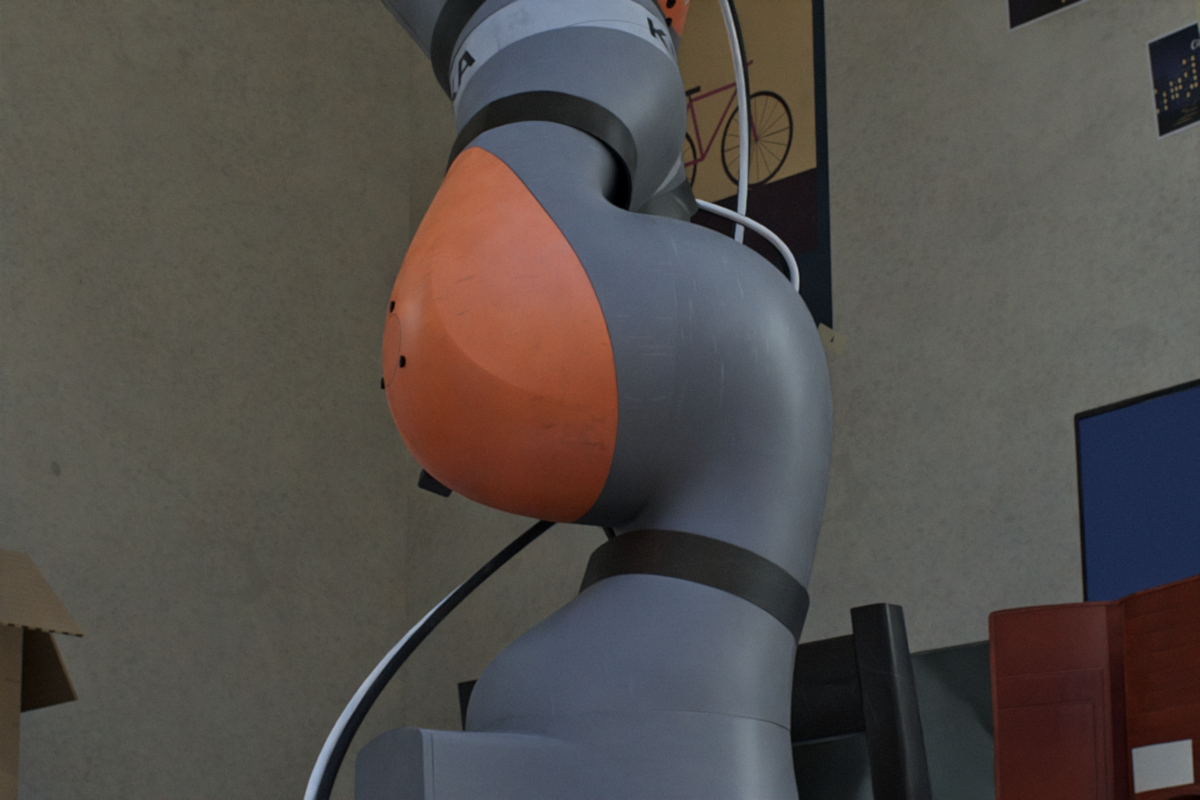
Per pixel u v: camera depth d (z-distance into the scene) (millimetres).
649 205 1952
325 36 3649
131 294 3368
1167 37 2802
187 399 3390
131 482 3313
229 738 3327
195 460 3379
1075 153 2867
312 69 3623
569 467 1530
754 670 1504
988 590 2852
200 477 3379
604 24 1692
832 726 1954
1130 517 2458
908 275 3010
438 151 3657
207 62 3514
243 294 3477
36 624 2587
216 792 3299
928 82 3037
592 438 1522
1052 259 2866
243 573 3391
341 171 3620
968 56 3000
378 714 3478
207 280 3446
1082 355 2815
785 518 1541
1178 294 2739
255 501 3424
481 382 1513
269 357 3483
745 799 1472
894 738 1911
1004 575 2840
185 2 3510
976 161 2966
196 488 3372
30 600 2626
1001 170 2938
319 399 3521
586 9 1698
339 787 3416
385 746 1491
